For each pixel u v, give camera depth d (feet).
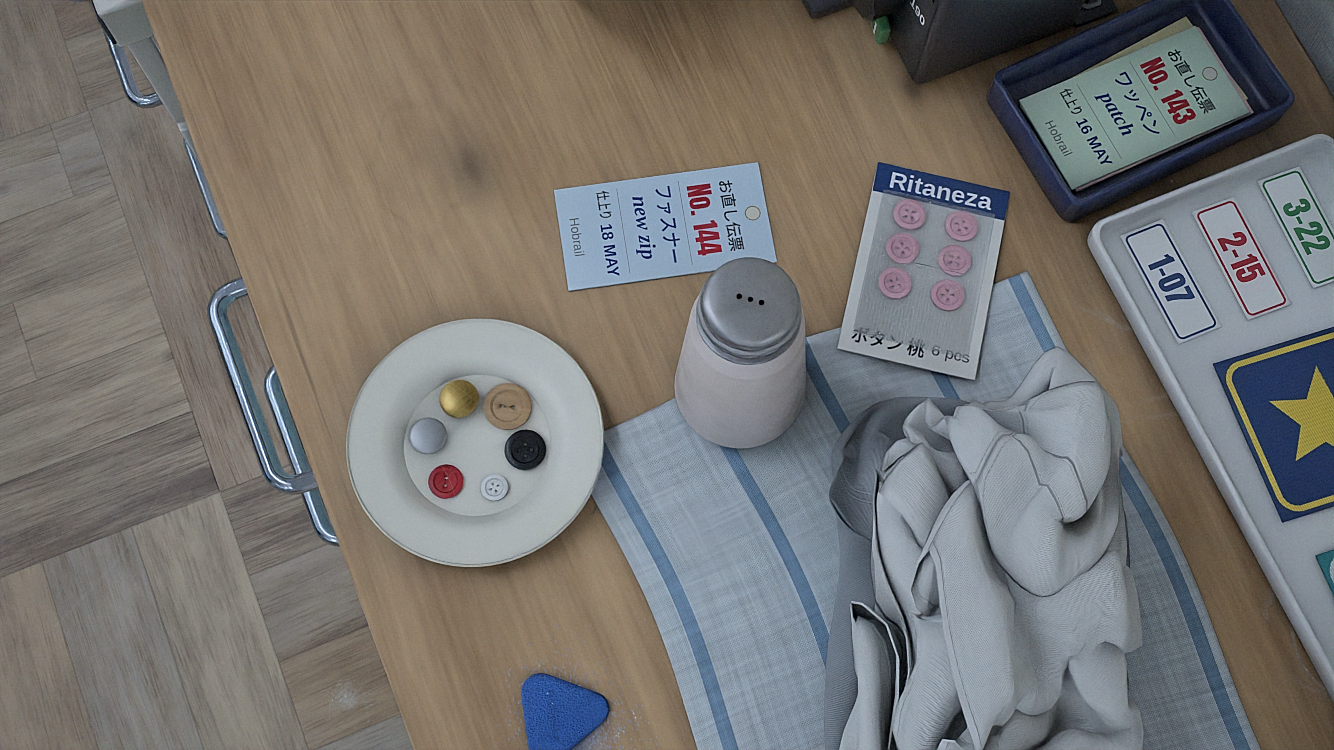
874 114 2.449
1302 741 2.167
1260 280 2.358
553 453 2.253
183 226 5.489
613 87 2.457
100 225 5.486
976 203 2.399
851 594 2.161
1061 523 1.904
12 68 5.666
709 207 2.393
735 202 2.396
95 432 5.260
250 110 2.436
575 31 2.486
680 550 2.232
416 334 2.280
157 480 5.213
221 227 4.615
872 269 2.359
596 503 2.250
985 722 1.751
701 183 2.405
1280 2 2.587
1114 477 1.957
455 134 2.429
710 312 1.960
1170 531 2.249
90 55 5.686
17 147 5.572
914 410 2.096
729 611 2.208
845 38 2.489
